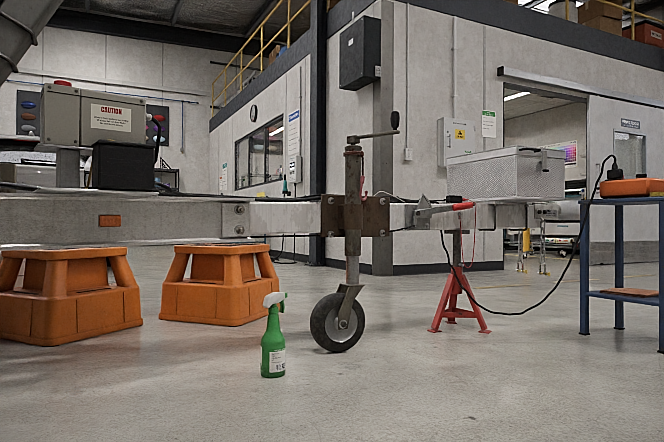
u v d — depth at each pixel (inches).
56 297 75.43
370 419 47.23
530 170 85.12
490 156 88.82
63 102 51.58
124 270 88.60
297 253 250.76
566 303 118.27
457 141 189.89
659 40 288.57
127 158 52.00
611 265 232.60
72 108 52.11
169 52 434.99
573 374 61.85
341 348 71.32
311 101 223.81
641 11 424.29
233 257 92.54
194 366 64.45
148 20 426.92
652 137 255.29
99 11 408.37
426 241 187.93
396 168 181.61
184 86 440.88
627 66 249.05
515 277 176.73
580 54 231.72
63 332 75.91
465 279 87.92
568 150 331.18
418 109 186.58
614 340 80.33
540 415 48.44
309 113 238.46
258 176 473.00
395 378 59.86
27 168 177.17
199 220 63.83
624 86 247.74
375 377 60.21
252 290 95.09
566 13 229.92
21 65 382.68
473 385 57.40
